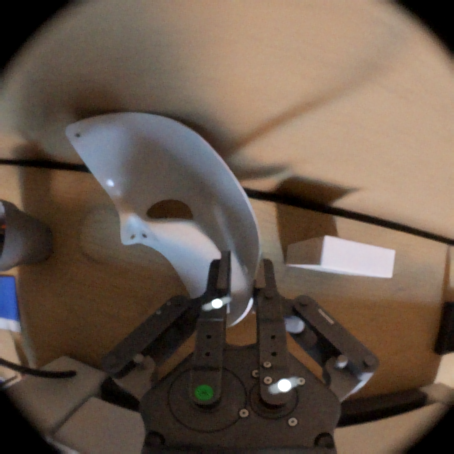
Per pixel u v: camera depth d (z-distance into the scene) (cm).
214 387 7.9
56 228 22.8
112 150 15.6
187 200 18.0
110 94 11.3
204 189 15.7
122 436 11.4
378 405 18.9
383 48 5.6
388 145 11.6
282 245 23.9
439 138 9.0
